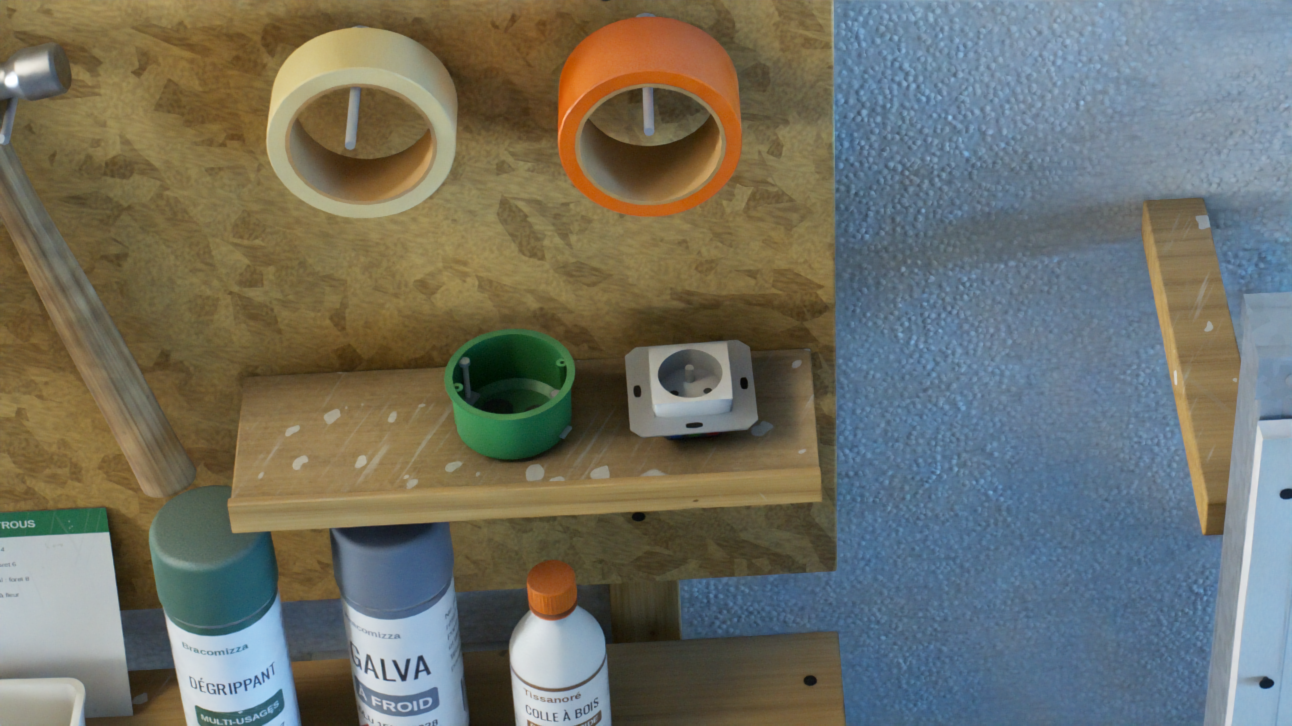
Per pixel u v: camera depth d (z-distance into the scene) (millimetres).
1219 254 1948
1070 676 2180
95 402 1887
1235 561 1701
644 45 1701
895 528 2076
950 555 2096
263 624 1880
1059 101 1863
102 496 1936
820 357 1910
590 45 1718
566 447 1840
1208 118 1880
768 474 1814
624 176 1744
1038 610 2136
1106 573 2119
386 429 1850
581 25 1742
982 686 2180
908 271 1937
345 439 1844
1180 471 2064
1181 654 2175
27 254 1757
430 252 1835
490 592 2084
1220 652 1764
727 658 2039
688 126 1792
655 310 1876
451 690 1938
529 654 1905
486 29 1738
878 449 2030
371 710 1935
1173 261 1871
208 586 1838
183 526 1853
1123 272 1951
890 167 1885
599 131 1761
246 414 1859
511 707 2008
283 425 1852
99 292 1834
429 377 1883
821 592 2109
